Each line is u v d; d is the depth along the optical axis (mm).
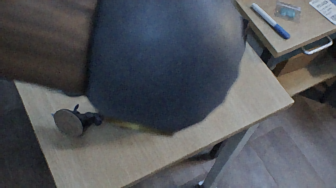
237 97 888
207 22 163
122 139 800
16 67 162
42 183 1467
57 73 166
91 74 172
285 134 1702
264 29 956
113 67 163
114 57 163
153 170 773
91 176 751
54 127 797
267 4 1004
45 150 768
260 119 868
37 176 1479
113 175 757
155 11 158
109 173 758
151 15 158
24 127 1579
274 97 900
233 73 181
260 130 1698
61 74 167
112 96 171
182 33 160
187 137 819
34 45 155
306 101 1809
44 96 832
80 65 165
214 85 174
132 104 169
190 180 1541
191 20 160
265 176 1586
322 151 1678
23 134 1562
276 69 1587
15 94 1654
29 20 150
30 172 1484
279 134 1698
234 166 1594
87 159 768
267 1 1010
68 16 155
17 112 1611
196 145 812
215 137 827
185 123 185
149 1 159
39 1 149
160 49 158
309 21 988
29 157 1515
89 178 749
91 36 166
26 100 822
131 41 158
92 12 162
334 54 1985
